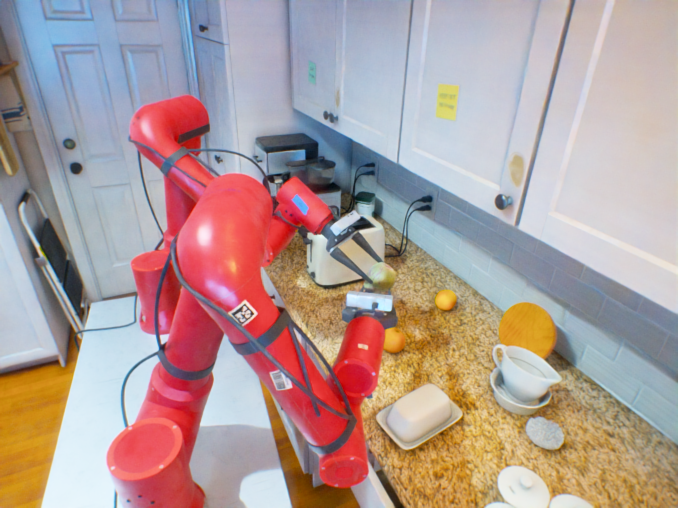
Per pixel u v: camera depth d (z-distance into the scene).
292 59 1.859
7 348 2.230
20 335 2.227
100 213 2.727
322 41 1.565
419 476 0.897
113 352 1.204
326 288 1.505
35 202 2.503
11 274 2.077
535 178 0.817
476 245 1.477
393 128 1.232
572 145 0.741
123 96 2.482
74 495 0.849
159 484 0.680
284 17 1.807
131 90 2.492
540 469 0.917
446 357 1.212
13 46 2.164
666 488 0.885
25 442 1.993
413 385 1.118
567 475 0.906
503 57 0.840
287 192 1.084
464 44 0.927
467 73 0.935
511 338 1.217
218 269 0.522
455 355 1.220
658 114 0.611
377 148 1.336
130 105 2.517
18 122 2.101
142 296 1.231
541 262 1.237
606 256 0.716
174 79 2.549
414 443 0.959
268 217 0.661
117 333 1.275
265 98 1.925
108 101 2.470
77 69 2.339
